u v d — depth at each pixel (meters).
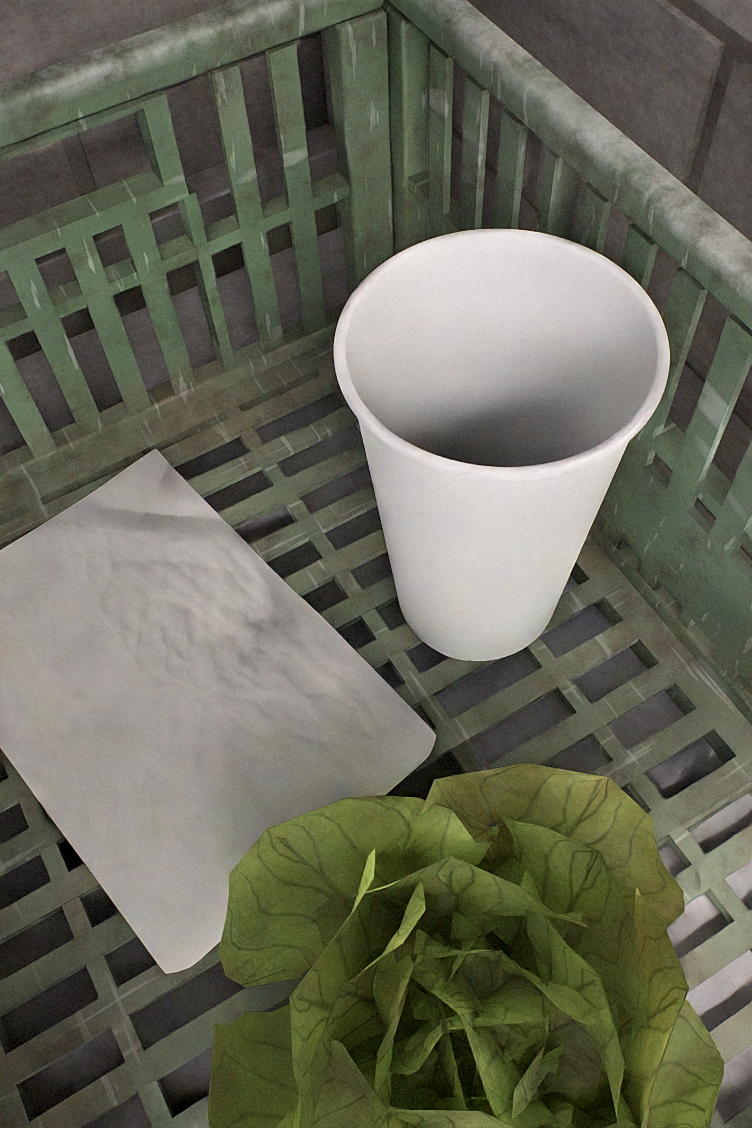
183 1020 0.323
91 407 0.412
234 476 0.418
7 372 0.376
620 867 0.300
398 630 0.378
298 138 0.366
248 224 0.384
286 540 0.401
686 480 0.320
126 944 0.336
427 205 0.392
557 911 0.284
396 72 0.362
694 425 0.302
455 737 0.355
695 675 0.364
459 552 0.293
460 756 0.352
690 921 0.333
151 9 0.528
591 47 0.503
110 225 0.351
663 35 0.455
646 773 0.360
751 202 0.454
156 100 0.325
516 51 0.304
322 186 0.395
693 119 0.462
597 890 0.272
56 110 0.310
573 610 0.380
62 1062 0.318
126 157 0.585
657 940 0.253
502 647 0.360
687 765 0.361
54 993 0.328
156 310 0.391
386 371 0.313
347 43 0.346
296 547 0.415
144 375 0.468
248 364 0.441
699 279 0.268
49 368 0.472
